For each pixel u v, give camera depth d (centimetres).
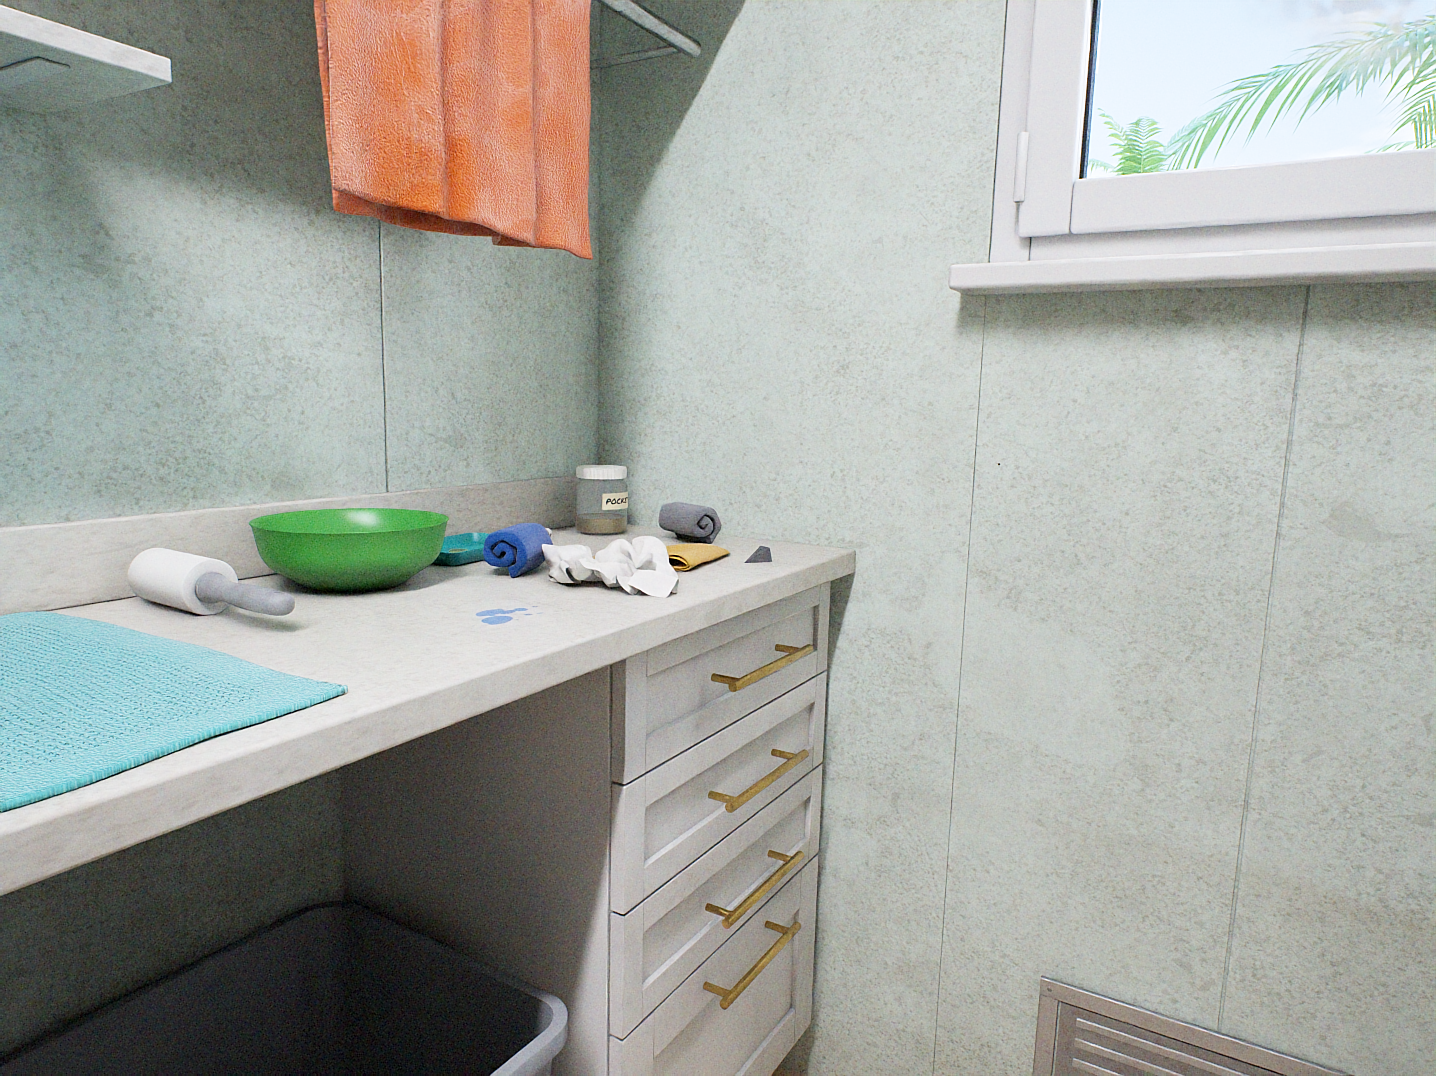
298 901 114.4
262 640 78.2
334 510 108.7
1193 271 102.3
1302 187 100.7
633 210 146.9
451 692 68.5
